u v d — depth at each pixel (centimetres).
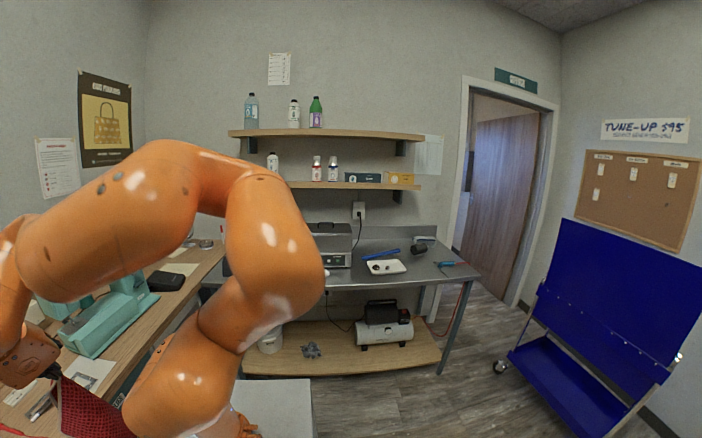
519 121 178.8
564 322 82.8
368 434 92.3
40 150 47.1
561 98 139.1
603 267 64.4
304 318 168.6
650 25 51.9
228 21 103.6
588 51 102.6
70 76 53.9
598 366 59.4
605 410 61.1
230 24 104.5
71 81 55.3
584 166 125.9
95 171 79.5
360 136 116.9
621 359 50.1
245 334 21.3
